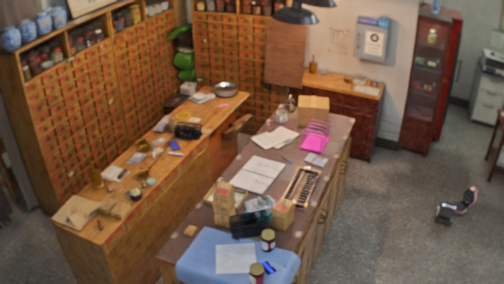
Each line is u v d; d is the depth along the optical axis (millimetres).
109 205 2825
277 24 4245
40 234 3881
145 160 3355
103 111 4155
